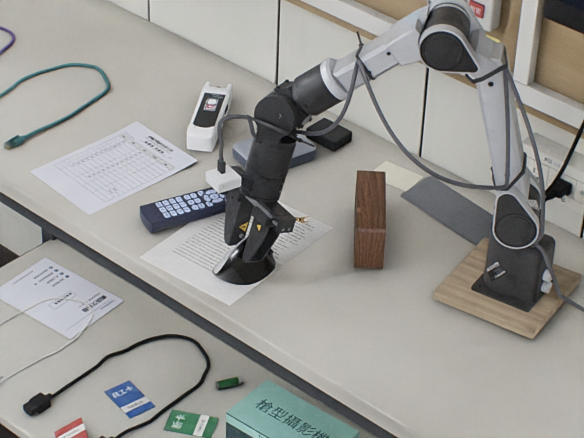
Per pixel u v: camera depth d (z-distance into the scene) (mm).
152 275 2423
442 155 2644
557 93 2386
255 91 2815
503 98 2192
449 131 2612
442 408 2201
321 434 2845
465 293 2367
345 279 2415
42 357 3140
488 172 2592
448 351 2293
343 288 2398
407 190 2590
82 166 2625
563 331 2333
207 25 2900
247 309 2355
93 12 3015
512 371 2263
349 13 2582
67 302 3273
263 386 2939
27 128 2708
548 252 2325
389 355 2284
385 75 2656
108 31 2962
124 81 2830
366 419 2253
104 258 2524
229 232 2392
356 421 2270
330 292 2390
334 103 2251
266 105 2263
